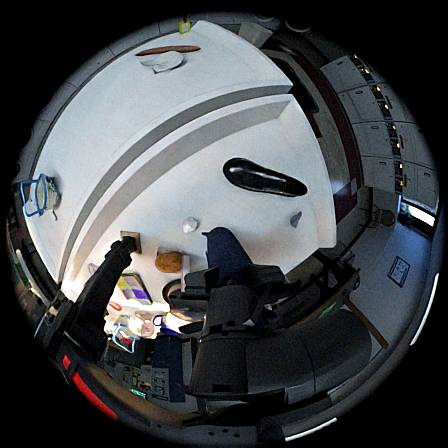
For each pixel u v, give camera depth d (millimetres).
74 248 270
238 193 415
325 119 1012
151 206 374
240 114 262
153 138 265
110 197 263
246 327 72
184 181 369
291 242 538
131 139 220
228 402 1382
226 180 393
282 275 135
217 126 277
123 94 171
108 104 167
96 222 284
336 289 966
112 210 310
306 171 411
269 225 482
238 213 441
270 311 166
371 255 1485
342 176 1410
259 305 94
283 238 520
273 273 143
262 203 444
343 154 1267
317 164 356
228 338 63
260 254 526
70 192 250
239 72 223
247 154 371
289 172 417
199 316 459
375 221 1431
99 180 234
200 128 257
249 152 369
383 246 1327
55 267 294
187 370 1426
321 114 977
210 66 195
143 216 380
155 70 144
